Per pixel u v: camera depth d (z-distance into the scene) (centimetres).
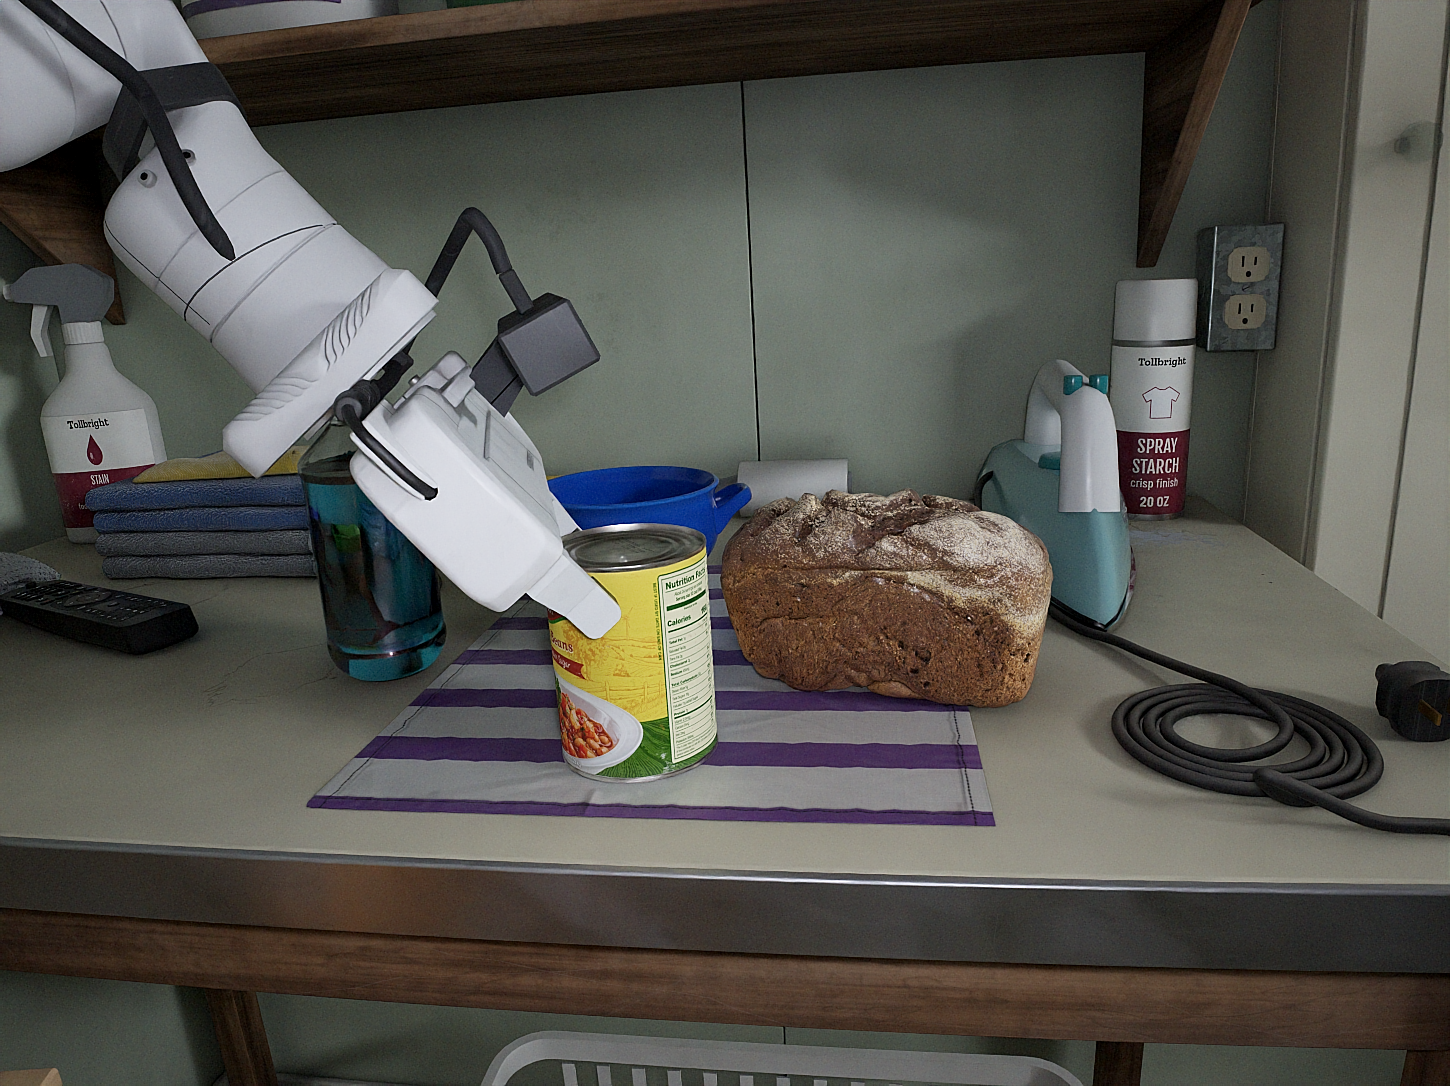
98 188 97.7
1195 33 69.4
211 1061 126.9
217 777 46.5
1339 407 73.4
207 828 41.9
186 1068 122.1
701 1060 103.6
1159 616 60.7
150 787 45.8
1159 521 82.5
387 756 47.6
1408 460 73.5
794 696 52.0
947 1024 42.5
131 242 34.6
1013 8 66.3
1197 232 85.7
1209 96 70.2
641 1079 105.1
